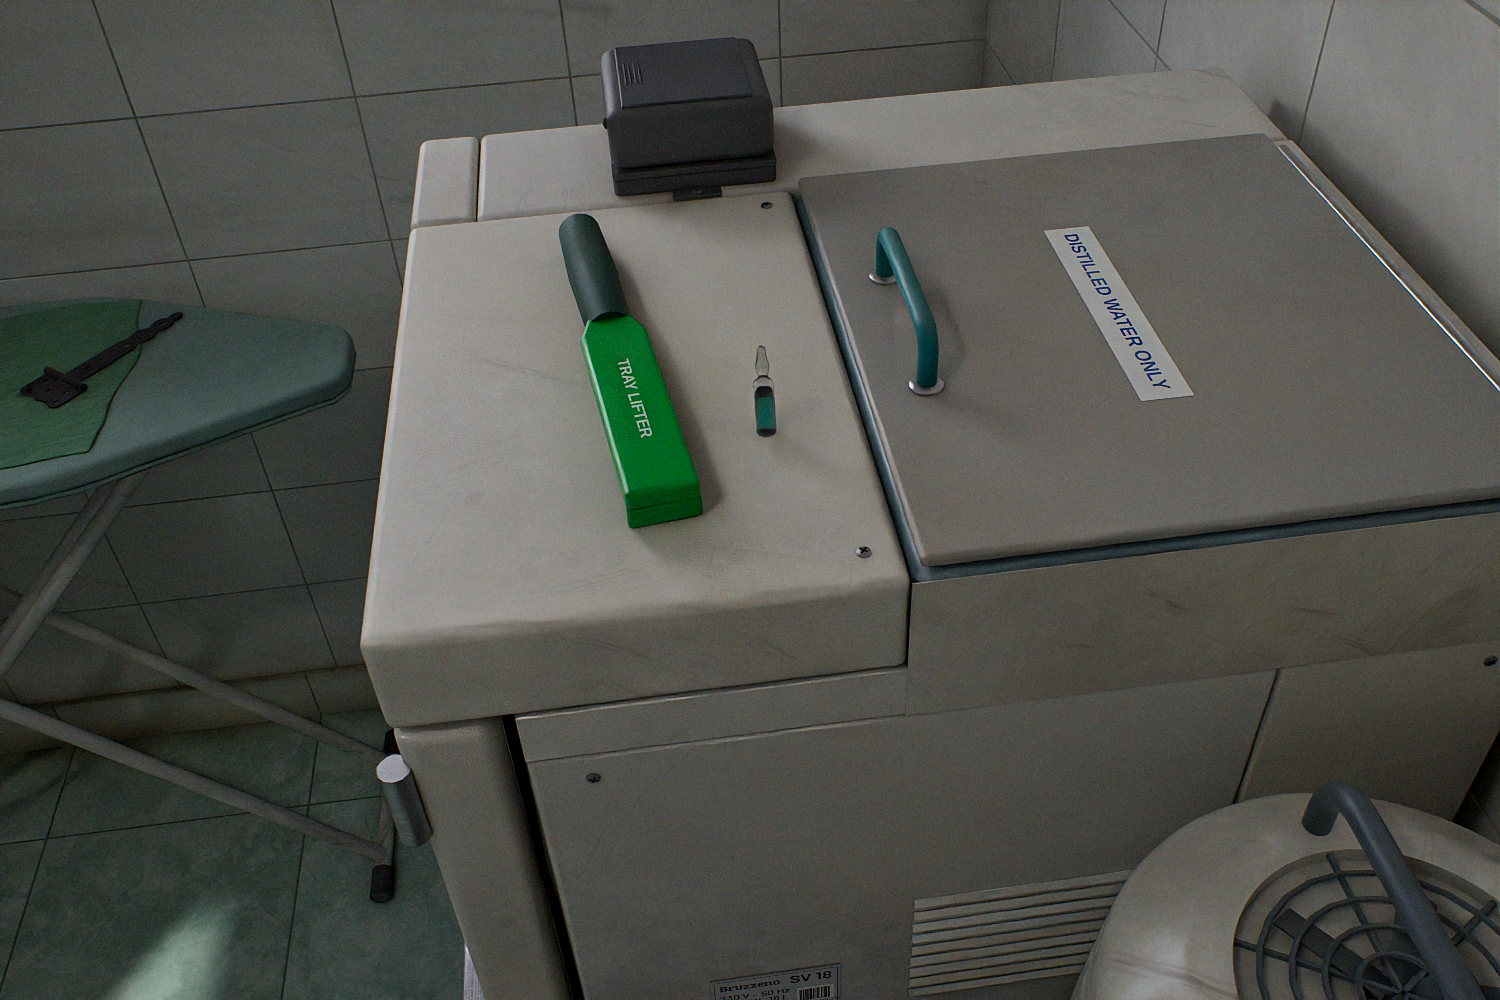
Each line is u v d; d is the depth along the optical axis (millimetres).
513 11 1518
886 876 713
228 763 2163
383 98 1565
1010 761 660
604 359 659
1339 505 578
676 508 594
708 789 643
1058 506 584
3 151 1546
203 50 1501
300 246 1675
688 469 593
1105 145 848
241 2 1473
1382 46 790
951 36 1605
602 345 668
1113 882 747
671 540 590
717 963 748
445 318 729
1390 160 795
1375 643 635
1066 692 629
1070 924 770
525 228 798
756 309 724
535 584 573
